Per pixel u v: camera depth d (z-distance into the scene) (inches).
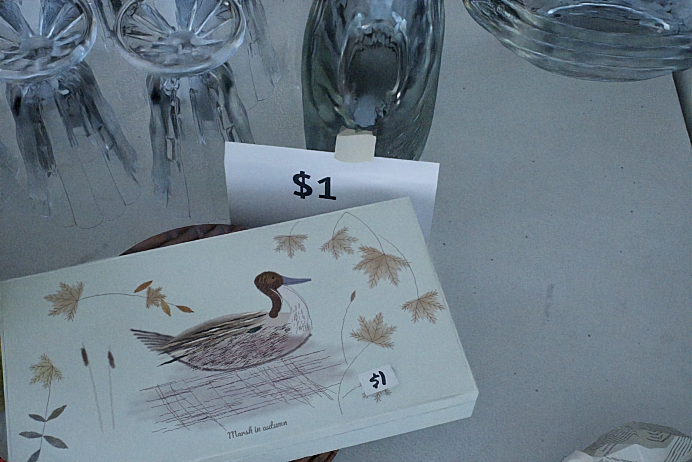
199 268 21.41
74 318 20.68
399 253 21.71
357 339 20.51
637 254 26.45
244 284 21.20
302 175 23.03
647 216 27.15
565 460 21.14
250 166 23.01
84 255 26.24
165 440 19.21
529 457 23.24
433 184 22.72
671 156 28.34
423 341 20.51
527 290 25.79
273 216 24.29
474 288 25.81
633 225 26.98
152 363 20.13
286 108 29.19
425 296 21.11
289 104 29.28
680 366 24.61
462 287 25.82
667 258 26.39
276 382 19.94
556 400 24.06
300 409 19.62
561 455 23.28
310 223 22.11
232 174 23.30
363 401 19.73
